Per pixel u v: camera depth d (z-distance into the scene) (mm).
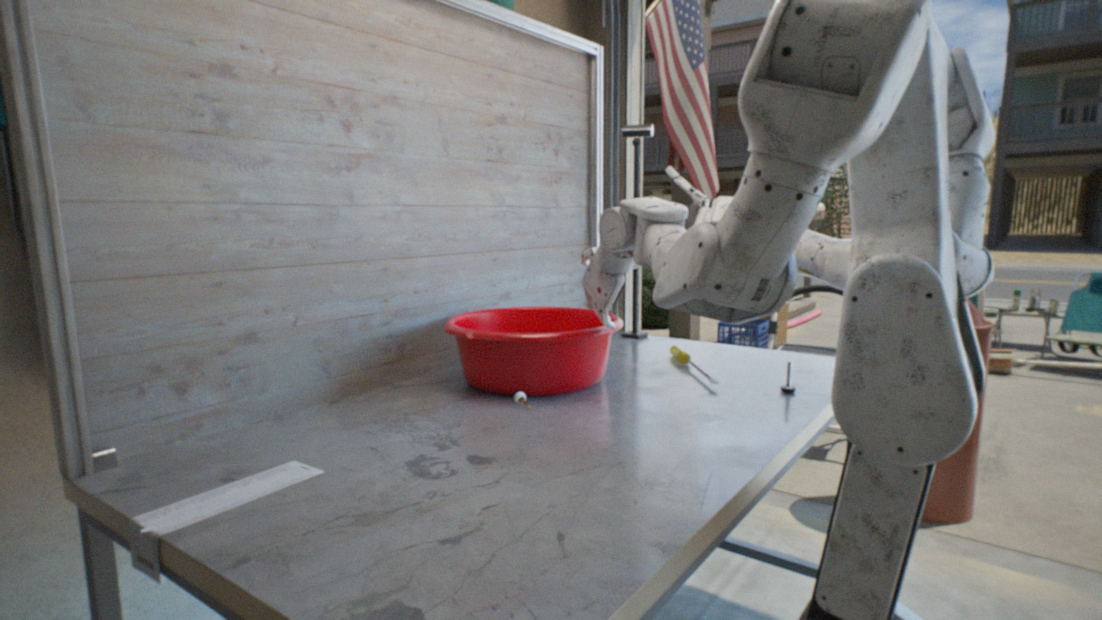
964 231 914
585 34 2755
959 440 753
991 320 6748
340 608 604
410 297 1419
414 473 916
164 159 997
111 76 934
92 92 917
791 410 1193
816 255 1092
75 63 899
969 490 2369
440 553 699
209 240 1061
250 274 1121
